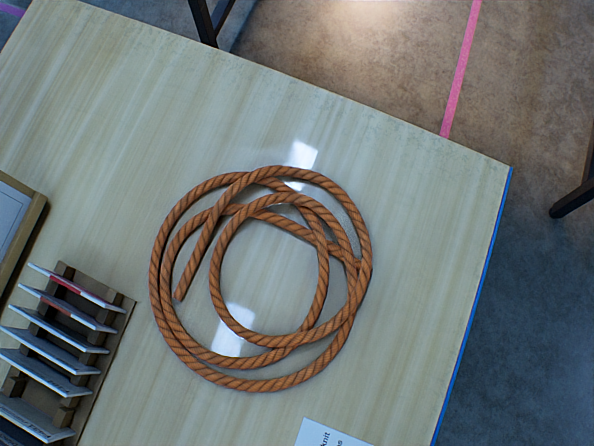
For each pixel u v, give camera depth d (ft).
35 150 1.827
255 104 1.848
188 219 1.734
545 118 4.880
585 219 4.580
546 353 4.256
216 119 1.836
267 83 1.871
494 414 4.132
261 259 1.689
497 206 1.718
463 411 4.150
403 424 1.532
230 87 1.871
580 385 4.168
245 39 5.210
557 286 4.415
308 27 5.230
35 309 1.660
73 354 1.600
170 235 1.720
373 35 5.184
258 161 1.786
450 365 1.577
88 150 1.819
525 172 4.726
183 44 1.932
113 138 1.829
